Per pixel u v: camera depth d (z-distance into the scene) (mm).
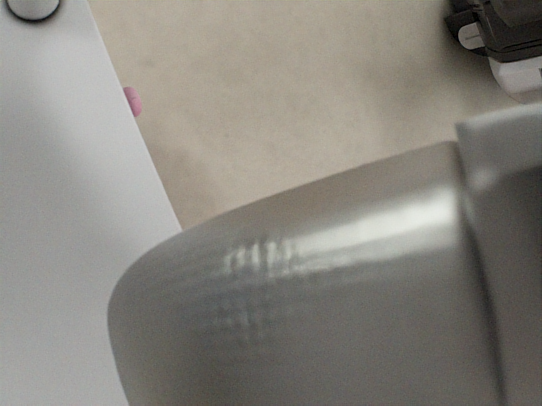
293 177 159
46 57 62
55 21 63
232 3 157
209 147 148
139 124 139
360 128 173
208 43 151
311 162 163
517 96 163
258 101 157
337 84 171
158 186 67
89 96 65
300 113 163
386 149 177
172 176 142
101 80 65
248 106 155
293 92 163
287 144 160
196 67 149
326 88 169
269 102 158
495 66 165
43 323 59
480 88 204
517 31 144
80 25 65
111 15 139
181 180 143
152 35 144
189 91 147
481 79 206
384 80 181
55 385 59
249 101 155
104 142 65
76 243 62
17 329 57
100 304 62
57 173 62
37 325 59
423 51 192
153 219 67
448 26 197
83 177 63
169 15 147
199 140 147
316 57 168
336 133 168
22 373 57
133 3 142
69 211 62
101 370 61
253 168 154
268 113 158
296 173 160
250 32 158
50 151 62
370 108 176
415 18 192
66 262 61
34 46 62
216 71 152
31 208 60
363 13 180
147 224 66
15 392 56
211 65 151
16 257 58
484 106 204
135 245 65
